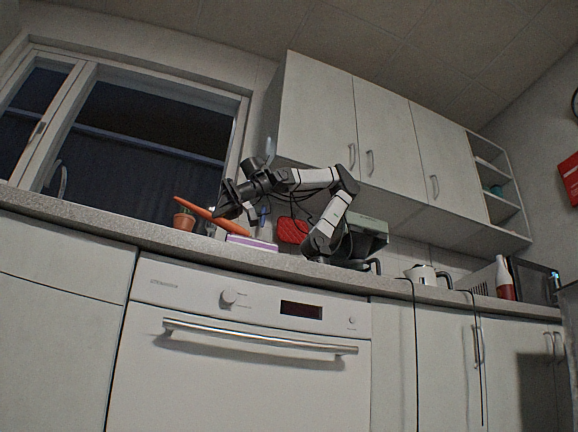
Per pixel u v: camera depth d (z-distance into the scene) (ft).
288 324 2.659
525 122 6.853
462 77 6.984
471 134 6.950
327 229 3.665
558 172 5.837
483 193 6.161
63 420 1.815
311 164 4.696
